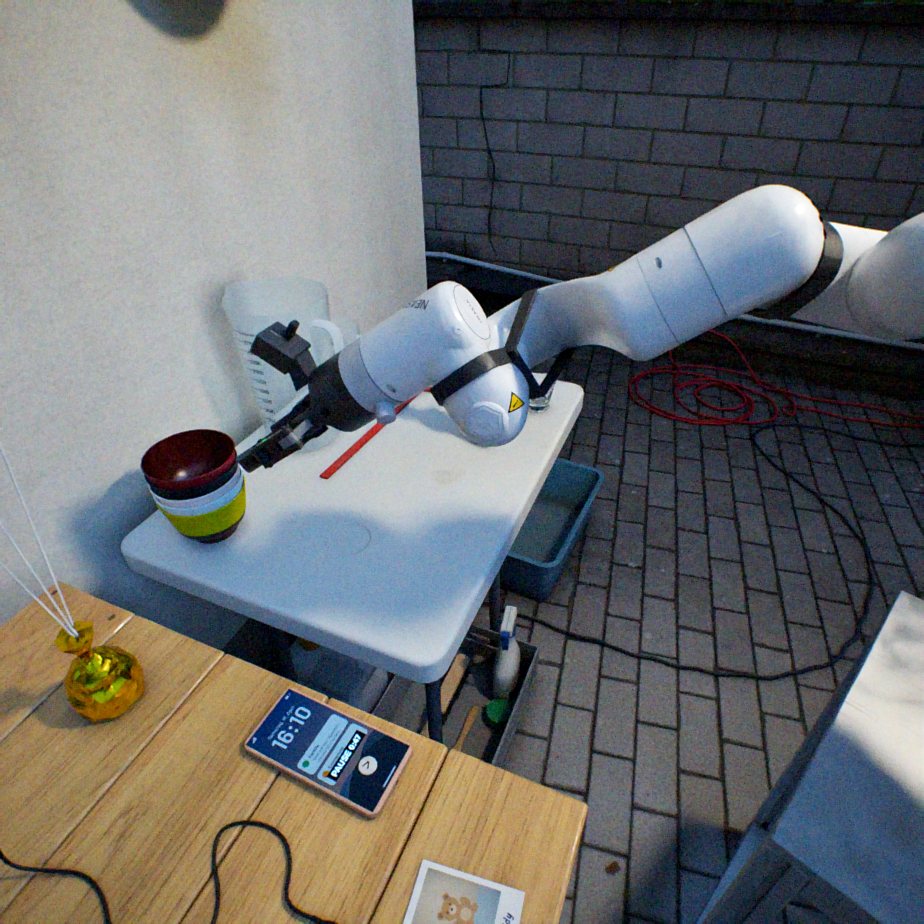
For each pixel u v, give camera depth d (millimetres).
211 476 738
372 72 1152
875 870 499
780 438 2276
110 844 504
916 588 1682
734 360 2711
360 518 858
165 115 770
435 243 3304
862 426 2332
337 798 525
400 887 477
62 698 615
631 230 2856
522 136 2813
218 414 986
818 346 2534
